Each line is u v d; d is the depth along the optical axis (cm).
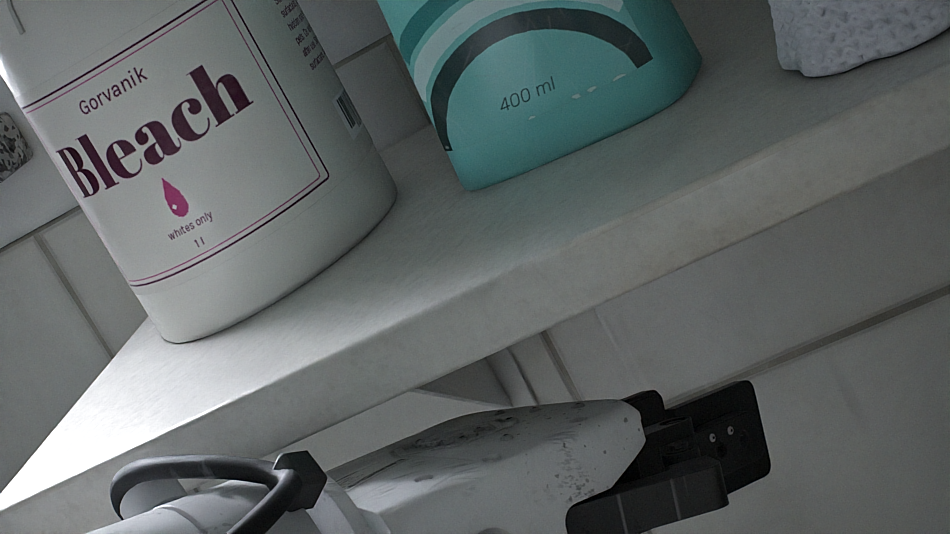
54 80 48.7
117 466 45.1
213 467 39.6
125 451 44.9
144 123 48.7
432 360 41.7
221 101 49.0
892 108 36.7
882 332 63.6
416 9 47.1
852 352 64.2
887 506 66.8
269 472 38.8
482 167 48.7
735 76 44.9
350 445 70.6
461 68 47.3
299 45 51.4
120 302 69.8
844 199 61.7
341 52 63.7
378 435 70.1
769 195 38.1
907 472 66.0
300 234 50.4
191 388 47.0
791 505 67.7
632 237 39.2
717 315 64.7
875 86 37.4
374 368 42.2
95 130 49.1
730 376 65.7
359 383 42.4
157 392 48.8
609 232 39.3
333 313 45.8
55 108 49.4
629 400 52.8
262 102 49.7
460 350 41.4
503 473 40.3
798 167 37.7
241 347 48.1
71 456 47.6
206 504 38.5
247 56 49.4
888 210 61.5
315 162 50.7
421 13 47.0
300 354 43.8
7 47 49.2
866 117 36.9
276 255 50.2
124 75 48.2
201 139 48.9
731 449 48.2
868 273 62.7
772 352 64.9
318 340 44.1
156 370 51.4
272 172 49.8
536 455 41.0
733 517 68.4
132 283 52.8
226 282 50.4
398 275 45.6
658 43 45.6
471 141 48.4
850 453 66.1
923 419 64.9
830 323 63.9
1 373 72.6
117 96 48.4
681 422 46.5
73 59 48.2
